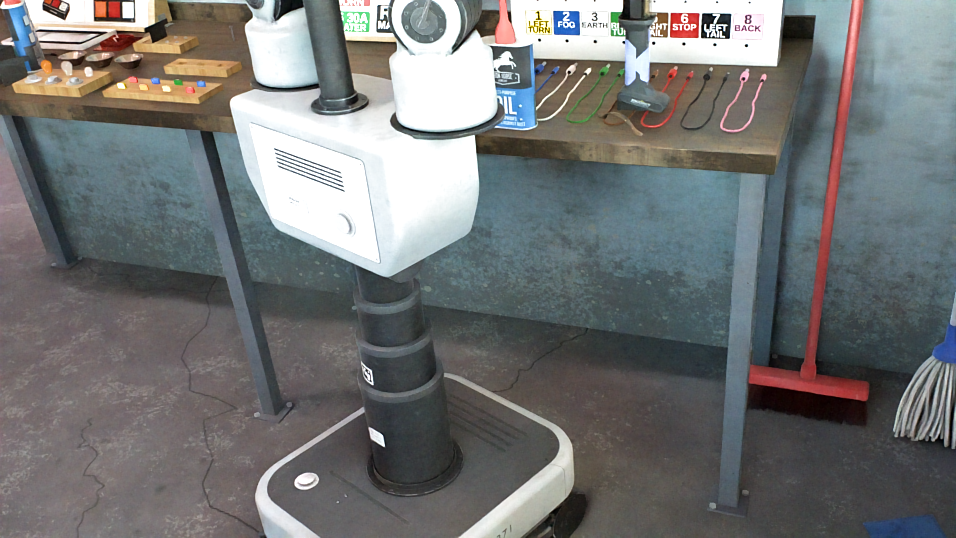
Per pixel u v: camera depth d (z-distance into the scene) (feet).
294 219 5.228
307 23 4.644
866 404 7.685
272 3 4.950
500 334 8.959
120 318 9.781
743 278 5.776
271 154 5.078
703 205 7.825
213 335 9.357
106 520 7.234
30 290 10.448
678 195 7.857
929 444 7.229
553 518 6.438
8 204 12.511
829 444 7.315
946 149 6.898
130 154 9.873
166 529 7.098
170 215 10.147
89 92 7.038
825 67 6.894
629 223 8.166
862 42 6.712
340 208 4.845
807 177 7.383
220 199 7.023
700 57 6.478
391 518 5.928
